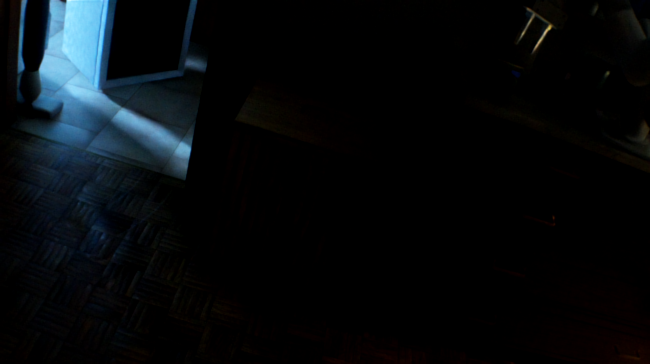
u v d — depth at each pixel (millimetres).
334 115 1853
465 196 1575
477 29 1826
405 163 2036
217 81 1992
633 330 1789
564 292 1720
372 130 1844
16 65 2148
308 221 1820
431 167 1623
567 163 1492
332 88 1985
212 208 2218
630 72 1169
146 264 1889
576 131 1454
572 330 1801
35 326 1552
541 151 1482
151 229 2030
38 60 2223
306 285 1958
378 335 1934
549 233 1613
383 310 1827
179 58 2887
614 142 1466
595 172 1497
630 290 1696
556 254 1653
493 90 1435
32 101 2339
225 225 1858
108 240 1922
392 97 1981
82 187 2093
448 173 1548
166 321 1728
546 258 1660
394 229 1892
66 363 1493
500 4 1494
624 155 1444
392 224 1951
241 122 1663
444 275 1730
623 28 1179
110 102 2611
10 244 1761
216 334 1747
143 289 1800
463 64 1598
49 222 1898
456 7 1795
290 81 1985
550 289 1719
